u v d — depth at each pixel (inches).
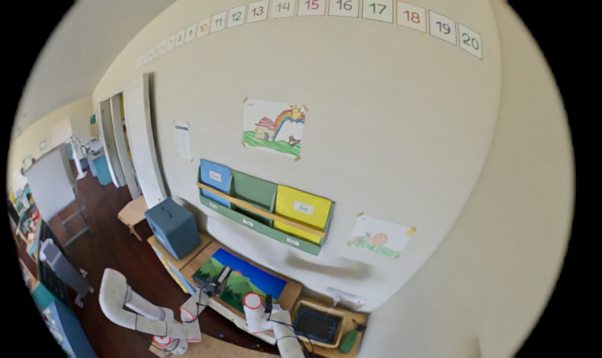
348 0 13.38
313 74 20.81
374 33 14.85
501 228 8.83
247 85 25.37
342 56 18.14
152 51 30.57
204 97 29.97
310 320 35.94
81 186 96.96
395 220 24.70
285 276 44.54
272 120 26.38
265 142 28.66
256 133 28.62
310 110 23.36
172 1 19.71
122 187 111.86
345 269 33.90
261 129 27.89
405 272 27.76
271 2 16.89
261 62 22.68
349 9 14.16
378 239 27.40
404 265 27.24
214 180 37.40
